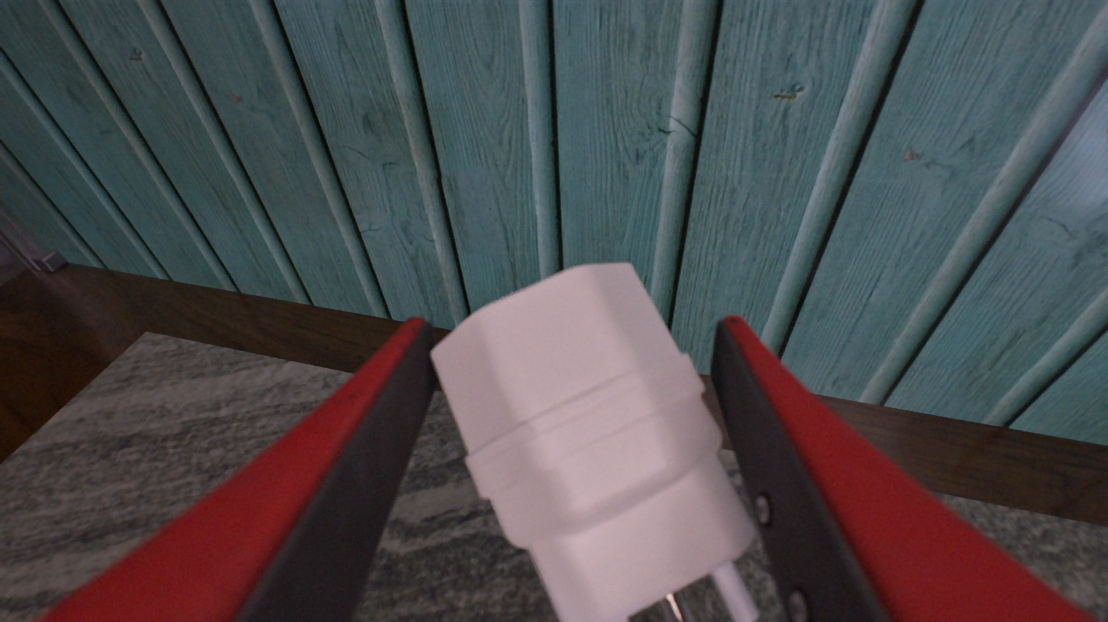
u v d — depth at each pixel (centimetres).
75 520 37.5
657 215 35.0
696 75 28.3
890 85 26.3
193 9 33.3
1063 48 23.5
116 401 44.9
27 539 36.7
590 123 31.8
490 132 33.9
